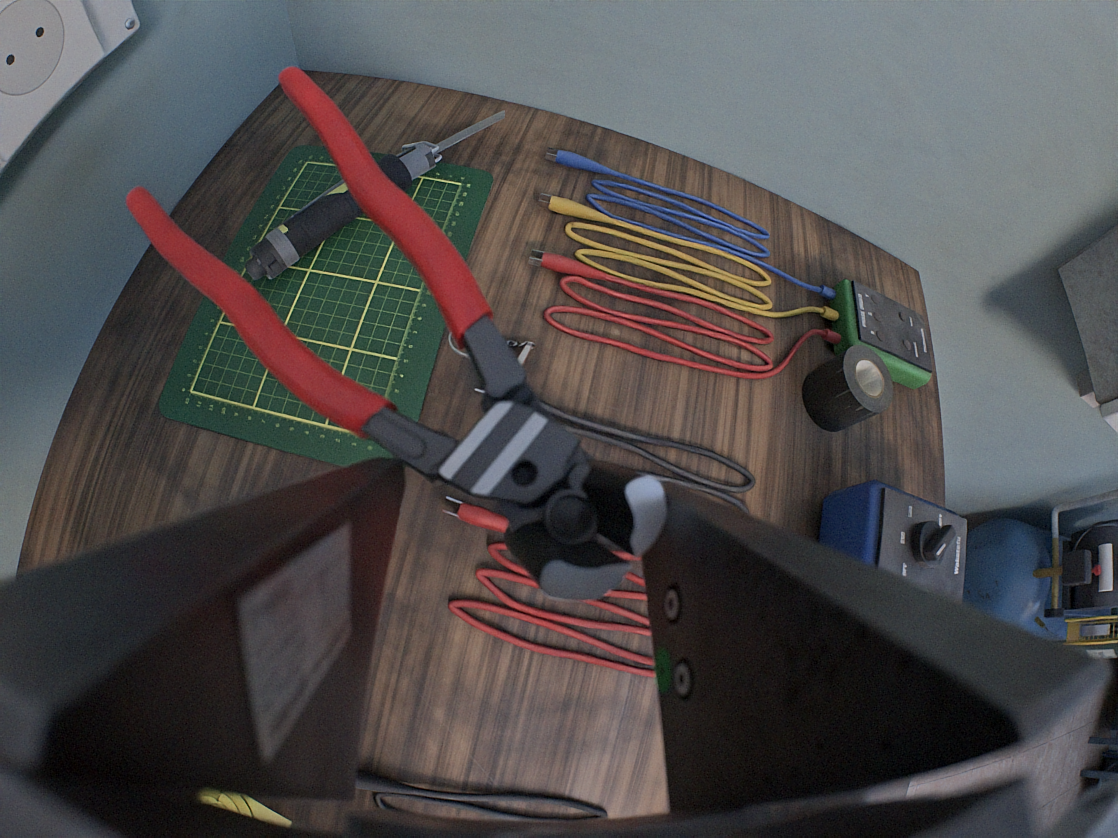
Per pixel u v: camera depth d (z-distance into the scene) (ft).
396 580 0.773
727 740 0.181
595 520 0.359
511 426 0.354
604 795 0.705
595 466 0.369
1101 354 0.858
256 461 0.785
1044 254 1.052
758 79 0.990
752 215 1.230
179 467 0.745
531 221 1.068
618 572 0.298
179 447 0.756
